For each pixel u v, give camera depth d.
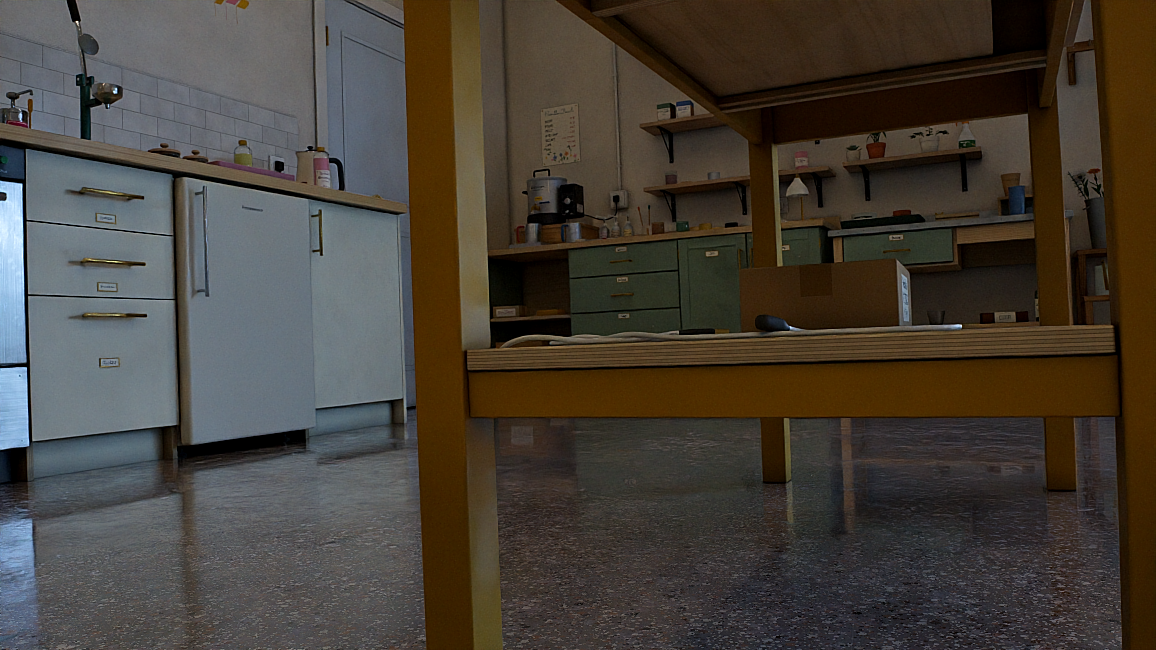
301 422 3.028
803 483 1.771
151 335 2.546
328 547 1.351
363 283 3.418
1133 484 0.522
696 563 1.172
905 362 0.589
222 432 2.717
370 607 1.024
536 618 0.962
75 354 2.327
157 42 3.249
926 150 4.338
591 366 0.689
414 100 0.759
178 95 3.319
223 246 2.752
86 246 2.369
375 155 4.401
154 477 2.219
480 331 0.766
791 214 4.796
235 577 1.182
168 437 2.624
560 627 0.927
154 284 2.562
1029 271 4.274
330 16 4.134
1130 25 0.522
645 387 0.673
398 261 3.625
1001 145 4.328
